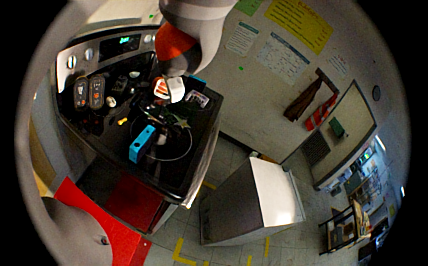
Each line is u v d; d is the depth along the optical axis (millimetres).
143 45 681
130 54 615
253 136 2339
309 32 1212
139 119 520
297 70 1589
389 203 2726
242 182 986
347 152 2323
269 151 2444
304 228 1867
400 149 1133
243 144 2464
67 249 59
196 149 554
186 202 496
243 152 2472
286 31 1320
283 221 739
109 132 418
